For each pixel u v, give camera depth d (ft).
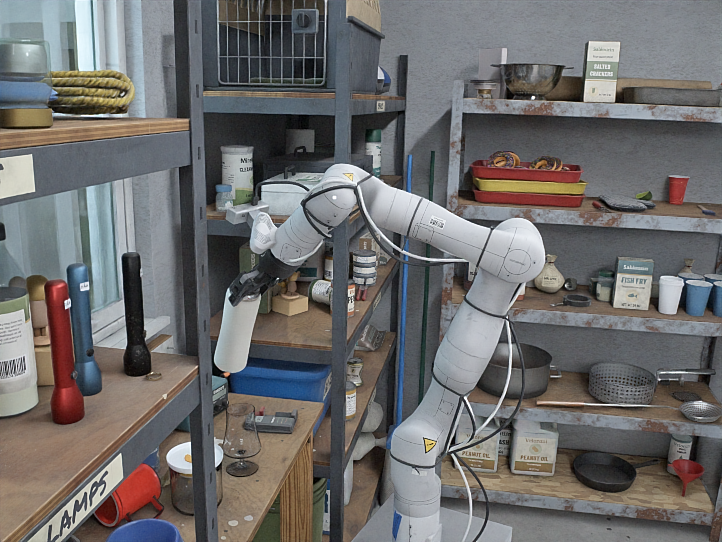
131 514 4.513
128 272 2.743
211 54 5.985
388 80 8.743
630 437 10.064
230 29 6.627
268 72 7.690
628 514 8.780
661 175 9.110
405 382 10.504
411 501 4.264
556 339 9.913
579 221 8.011
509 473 9.503
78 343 2.599
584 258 9.563
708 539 8.699
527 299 8.804
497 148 9.421
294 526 6.491
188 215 2.931
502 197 8.342
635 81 8.422
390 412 10.570
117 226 5.686
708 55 8.649
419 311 10.190
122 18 5.470
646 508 8.717
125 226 5.810
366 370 8.763
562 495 8.981
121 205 5.712
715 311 8.281
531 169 8.162
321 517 7.294
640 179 9.173
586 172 9.281
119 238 5.718
